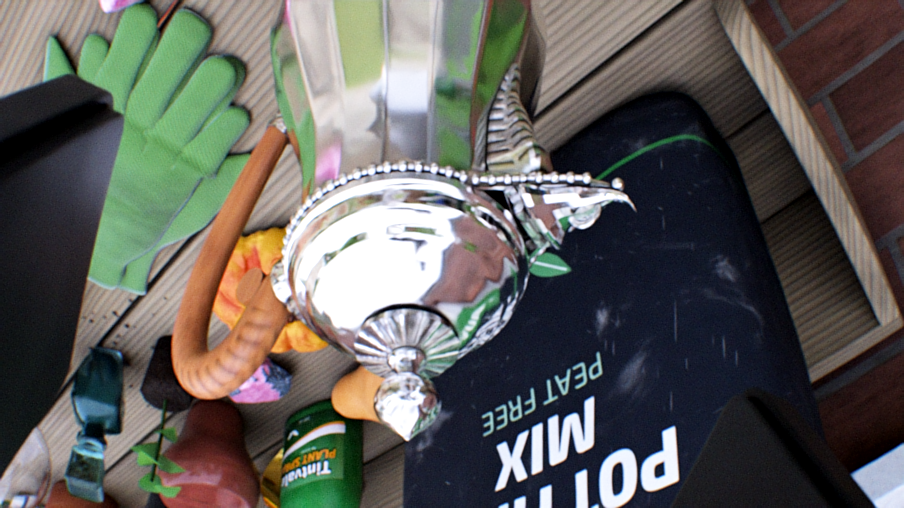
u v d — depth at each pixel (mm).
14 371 56
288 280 244
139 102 422
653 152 418
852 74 583
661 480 322
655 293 372
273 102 440
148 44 396
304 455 642
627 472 335
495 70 267
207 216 495
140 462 527
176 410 589
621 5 409
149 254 517
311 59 265
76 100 60
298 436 659
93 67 404
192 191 474
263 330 268
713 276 358
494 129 252
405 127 236
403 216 216
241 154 464
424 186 218
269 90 434
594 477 347
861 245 417
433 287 221
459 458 414
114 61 400
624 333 373
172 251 524
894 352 465
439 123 240
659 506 316
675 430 329
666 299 366
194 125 440
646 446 335
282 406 676
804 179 513
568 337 398
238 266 501
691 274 365
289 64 279
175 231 500
